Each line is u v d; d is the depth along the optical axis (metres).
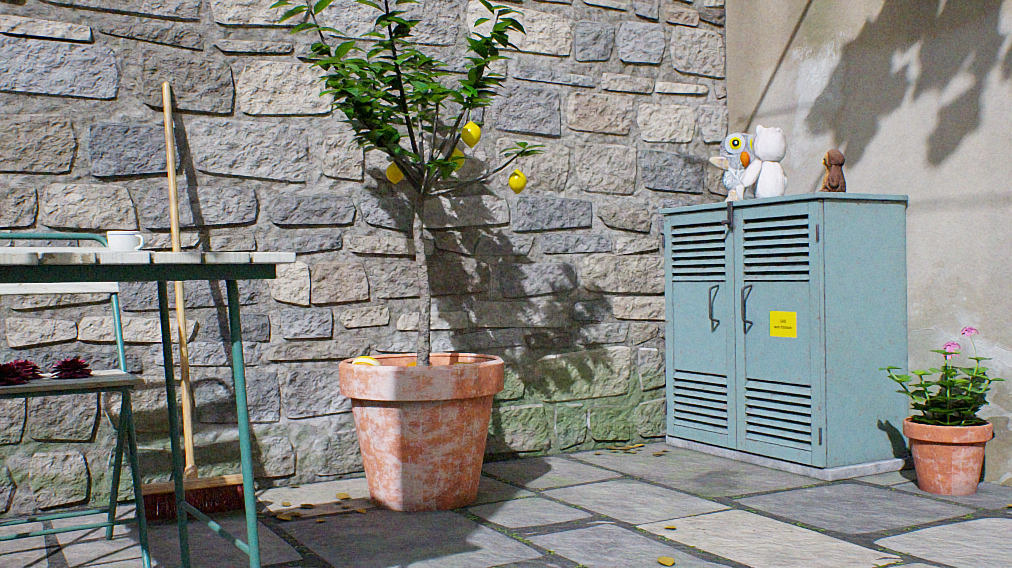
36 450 2.866
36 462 2.857
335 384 3.290
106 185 2.954
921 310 3.295
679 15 3.983
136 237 1.965
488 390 2.833
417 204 2.958
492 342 3.576
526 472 3.354
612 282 3.824
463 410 2.807
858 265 3.218
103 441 2.953
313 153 3.264
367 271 3.355
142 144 2.995
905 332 3.326
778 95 3.856
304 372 3.242
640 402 3.904
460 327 3.514
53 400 2.878
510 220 3.622
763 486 3.078
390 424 2.784
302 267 3.237
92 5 2.930
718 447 3.591
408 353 3.427
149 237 3.006
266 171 3.179
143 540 2.284
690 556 2.330
